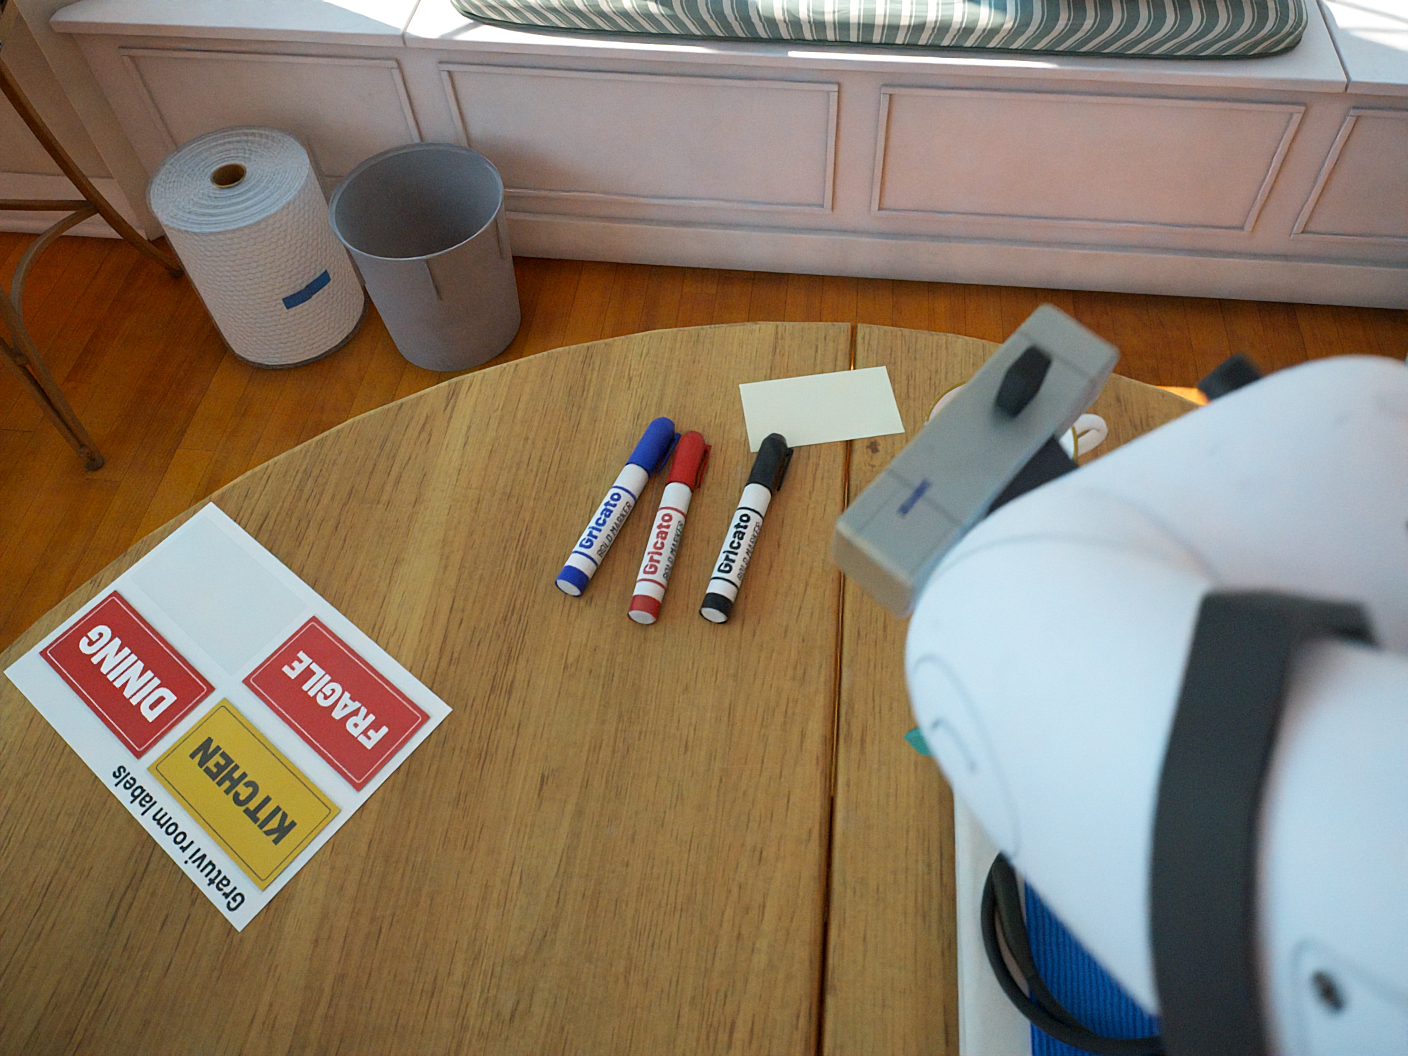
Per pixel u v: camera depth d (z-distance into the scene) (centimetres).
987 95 156.7
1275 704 14.1
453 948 53.8
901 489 28.1
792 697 61.6
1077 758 16.8
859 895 55.1
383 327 179.6
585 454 72.0
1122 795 15.9
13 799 58.4
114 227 175.2
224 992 52.6
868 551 27.4
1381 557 19.1
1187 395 169.1
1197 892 13.9
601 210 181.5
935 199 173.0
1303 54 150.5
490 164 164.4
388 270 154.4
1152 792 15.4
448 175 170.8
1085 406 31.2
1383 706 13.7
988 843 54.5
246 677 62.5
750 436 72.7
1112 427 72.9
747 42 153.9
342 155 177.9
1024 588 19.2
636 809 57.9
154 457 164.0
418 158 168.4
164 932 54.3
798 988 52.5
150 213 189.8
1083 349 30.4
